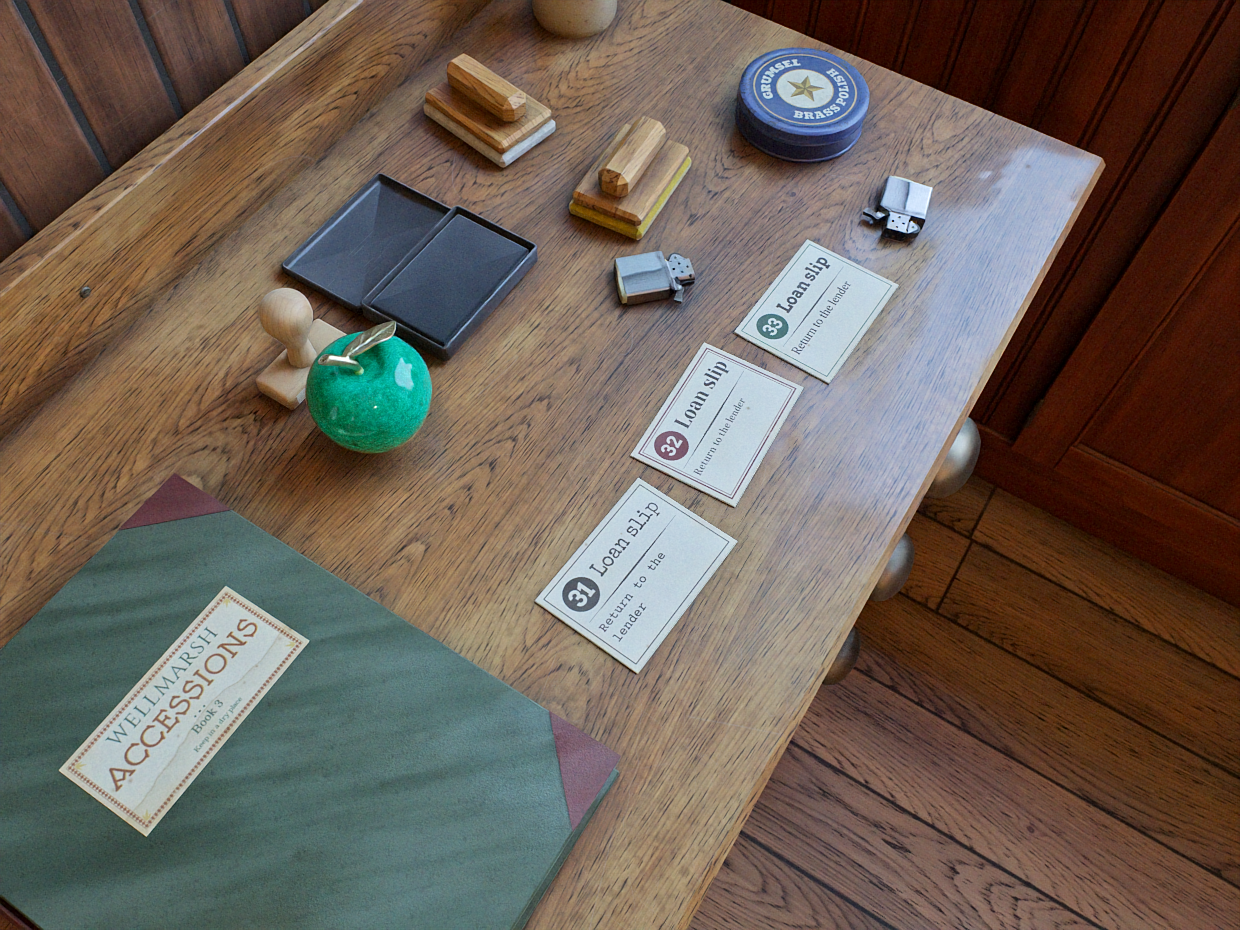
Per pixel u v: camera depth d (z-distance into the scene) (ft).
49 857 1.677
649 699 1.954
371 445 2.051
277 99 2.413
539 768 1.773
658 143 2.534
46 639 1.861
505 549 2.102
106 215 2.147
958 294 2.477
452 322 2.330
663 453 2.222
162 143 2.236
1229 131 3.221
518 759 1.779
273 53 2.392
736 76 2.843
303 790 1.742
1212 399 4.041
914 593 4.883
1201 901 4.232
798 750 4.492
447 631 2.010
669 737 1.919
